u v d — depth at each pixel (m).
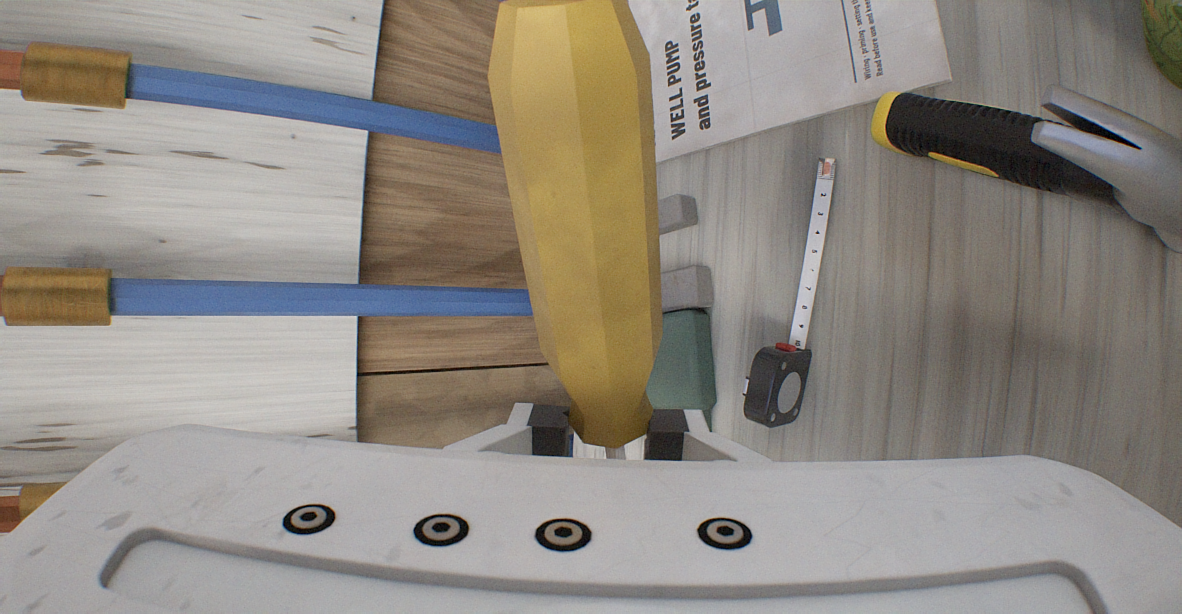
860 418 0.289
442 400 0.494
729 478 0.102
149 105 0.310
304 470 0.097
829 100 0.297
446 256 0.487
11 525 0.229
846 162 0.295
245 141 0.355
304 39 0.373
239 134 0.352
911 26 0.260
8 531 0.229
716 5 0.350
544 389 0.566
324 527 0.081
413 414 0.477
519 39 0.087
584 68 0.087
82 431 0.296
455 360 0.500
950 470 0.103
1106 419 0.201
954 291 0.254
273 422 0.382
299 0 0.366
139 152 0.309
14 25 0.243
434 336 0.485
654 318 0.126
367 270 0.442
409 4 0.441
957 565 0.075
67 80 0.236
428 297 0.403
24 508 0.233
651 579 0.075
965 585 0.074
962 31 0.244
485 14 0.488
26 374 0.271
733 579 0.075
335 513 0.086
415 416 0.478
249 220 0.363
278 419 0.385
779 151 0.325
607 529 0.087
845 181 0.296
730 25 0.343
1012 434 0.232
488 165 0.506
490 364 0.524
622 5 0.090
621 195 0.102
